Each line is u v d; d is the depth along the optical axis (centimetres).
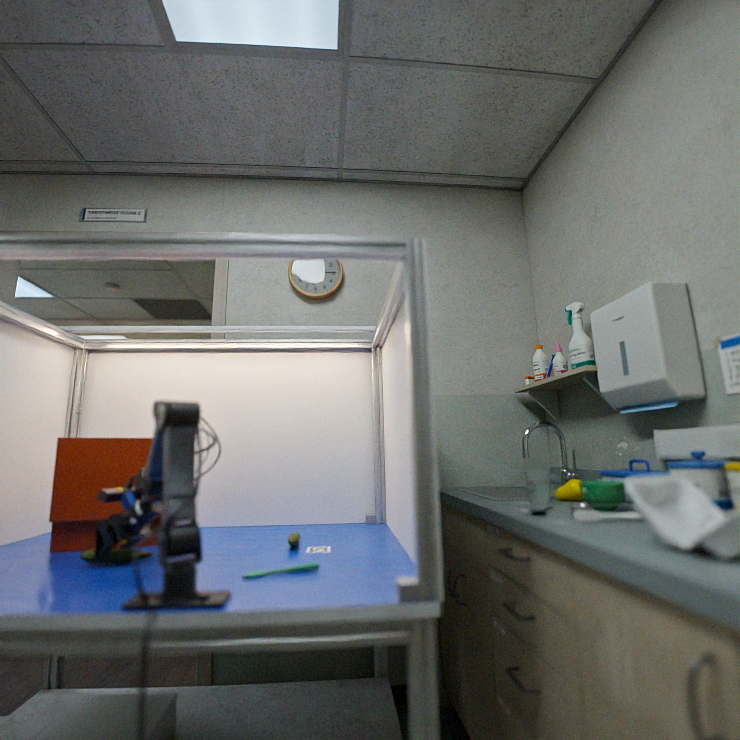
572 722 76.5
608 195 150.9
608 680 66.8
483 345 200.8
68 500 119.4
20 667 196.6
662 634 56.0
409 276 91.0
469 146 187.7
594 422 160.3
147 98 156.3
